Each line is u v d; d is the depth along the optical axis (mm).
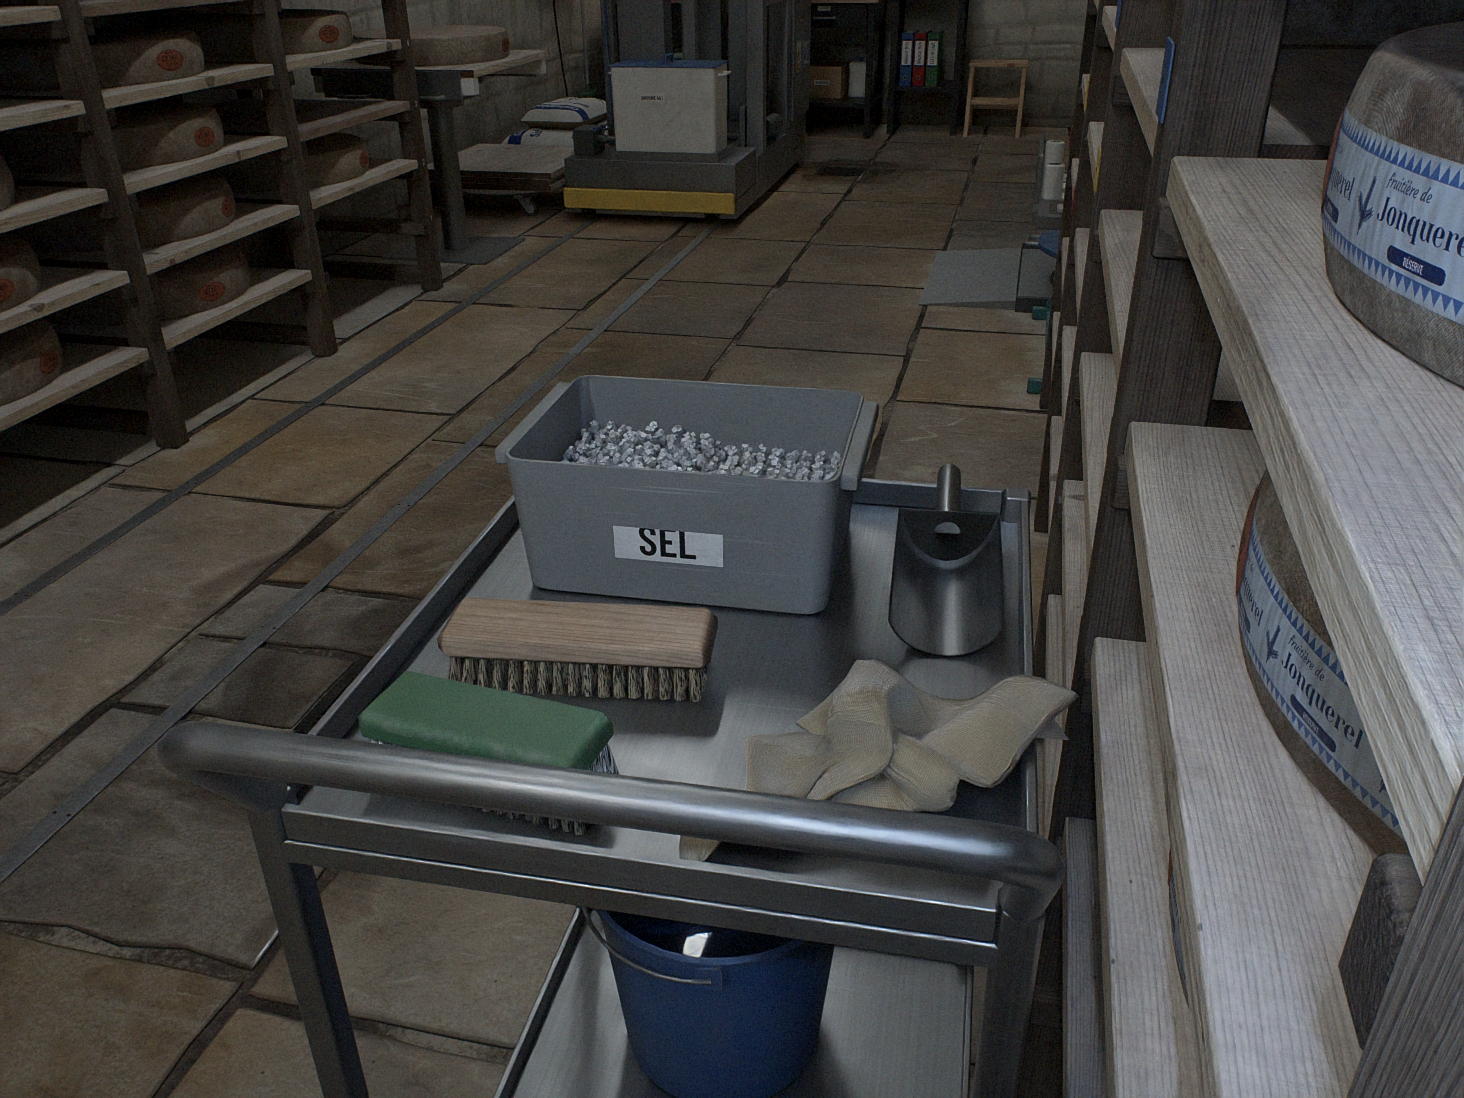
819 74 7853
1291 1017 445
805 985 1149
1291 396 436
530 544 971
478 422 3472
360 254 5267
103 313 3327
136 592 2613
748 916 674
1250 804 551
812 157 7207
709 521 921
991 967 653
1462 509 352
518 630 845
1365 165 485
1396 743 279
